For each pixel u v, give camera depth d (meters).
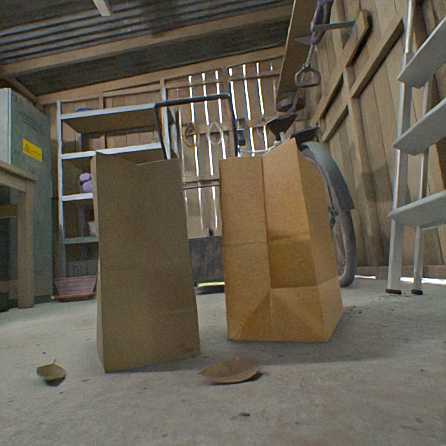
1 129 2.265
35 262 2.390
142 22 2.627
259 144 3.096
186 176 3.108
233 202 0.581
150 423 0.267
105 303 0.435
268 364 0.399
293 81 2.735
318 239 0.590
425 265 1.268
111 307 0.437
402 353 0.393
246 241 0.567
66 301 2.254
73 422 0.283
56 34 2.603
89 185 2.776
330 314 0.543
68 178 3.198
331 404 0.272
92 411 0.303
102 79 3.225
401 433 0.218
